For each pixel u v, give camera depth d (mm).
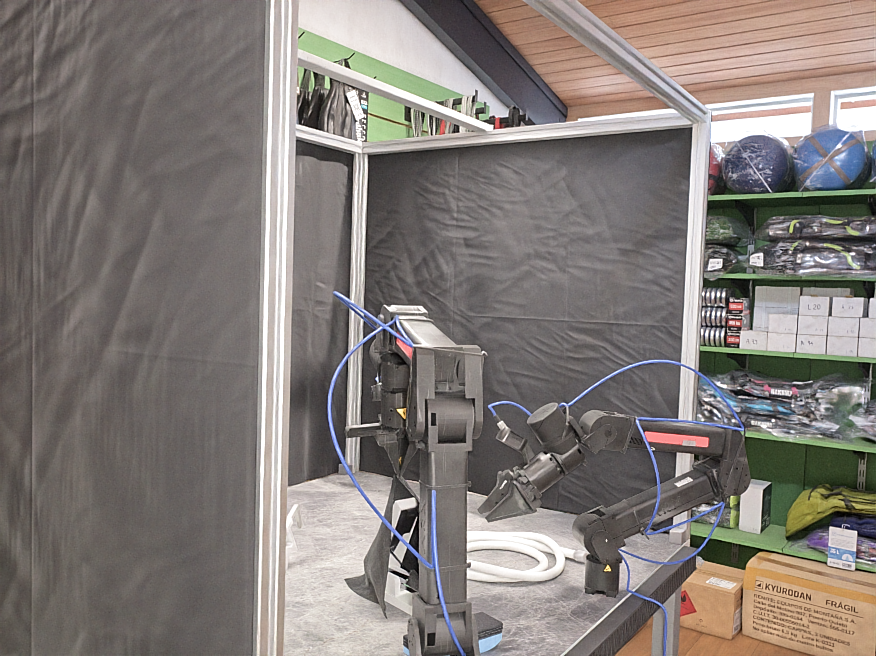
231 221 606
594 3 3030
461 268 2017
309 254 2037
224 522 620
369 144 2122
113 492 694
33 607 786
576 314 1838
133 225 669
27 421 783
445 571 936
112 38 682
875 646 2644
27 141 768
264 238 599
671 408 1719
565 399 1860
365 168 2156
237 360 607
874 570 2861
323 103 2387
